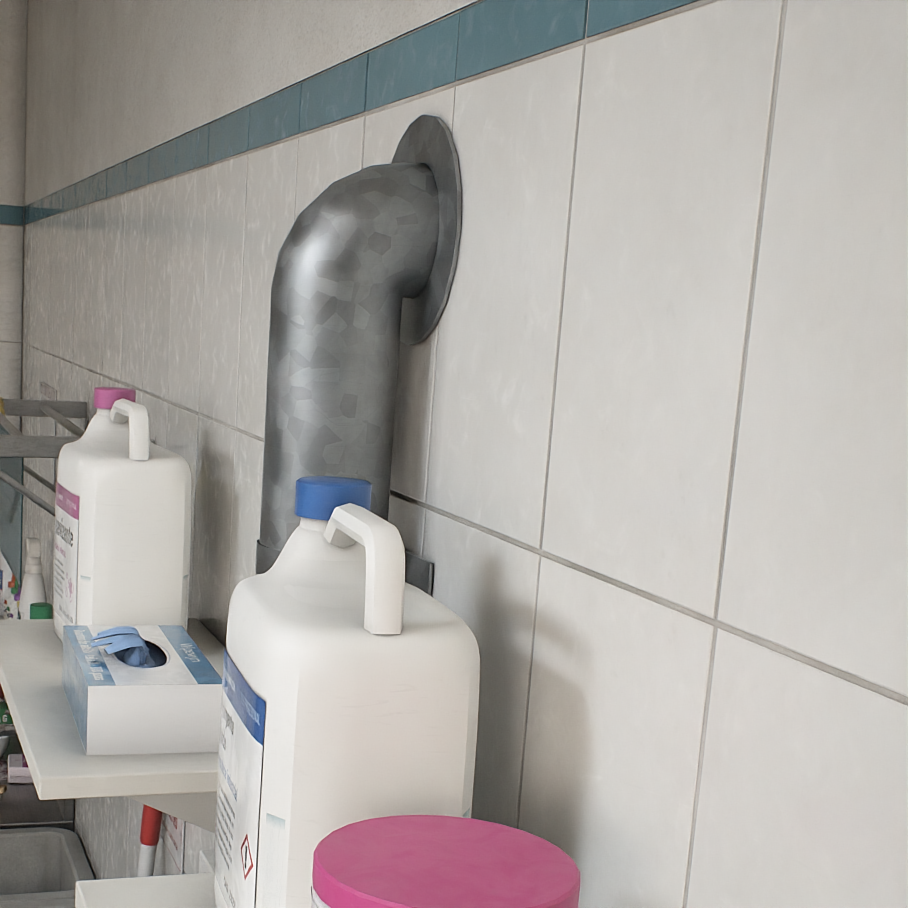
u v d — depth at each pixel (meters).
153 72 2.106
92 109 2.670
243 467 1.621
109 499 1.551
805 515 0.651
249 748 0.831
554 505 0.888
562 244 0.876
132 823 2.313
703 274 0.729
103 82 2.546
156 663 1.392
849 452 0.622
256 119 1.556
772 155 0.674
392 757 0.801
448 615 0.841
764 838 0.683
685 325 0.745
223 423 1.715
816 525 0.644
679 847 0.755
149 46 2.134
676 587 0.755
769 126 0.677
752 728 0.692
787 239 0.663
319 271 1.044
